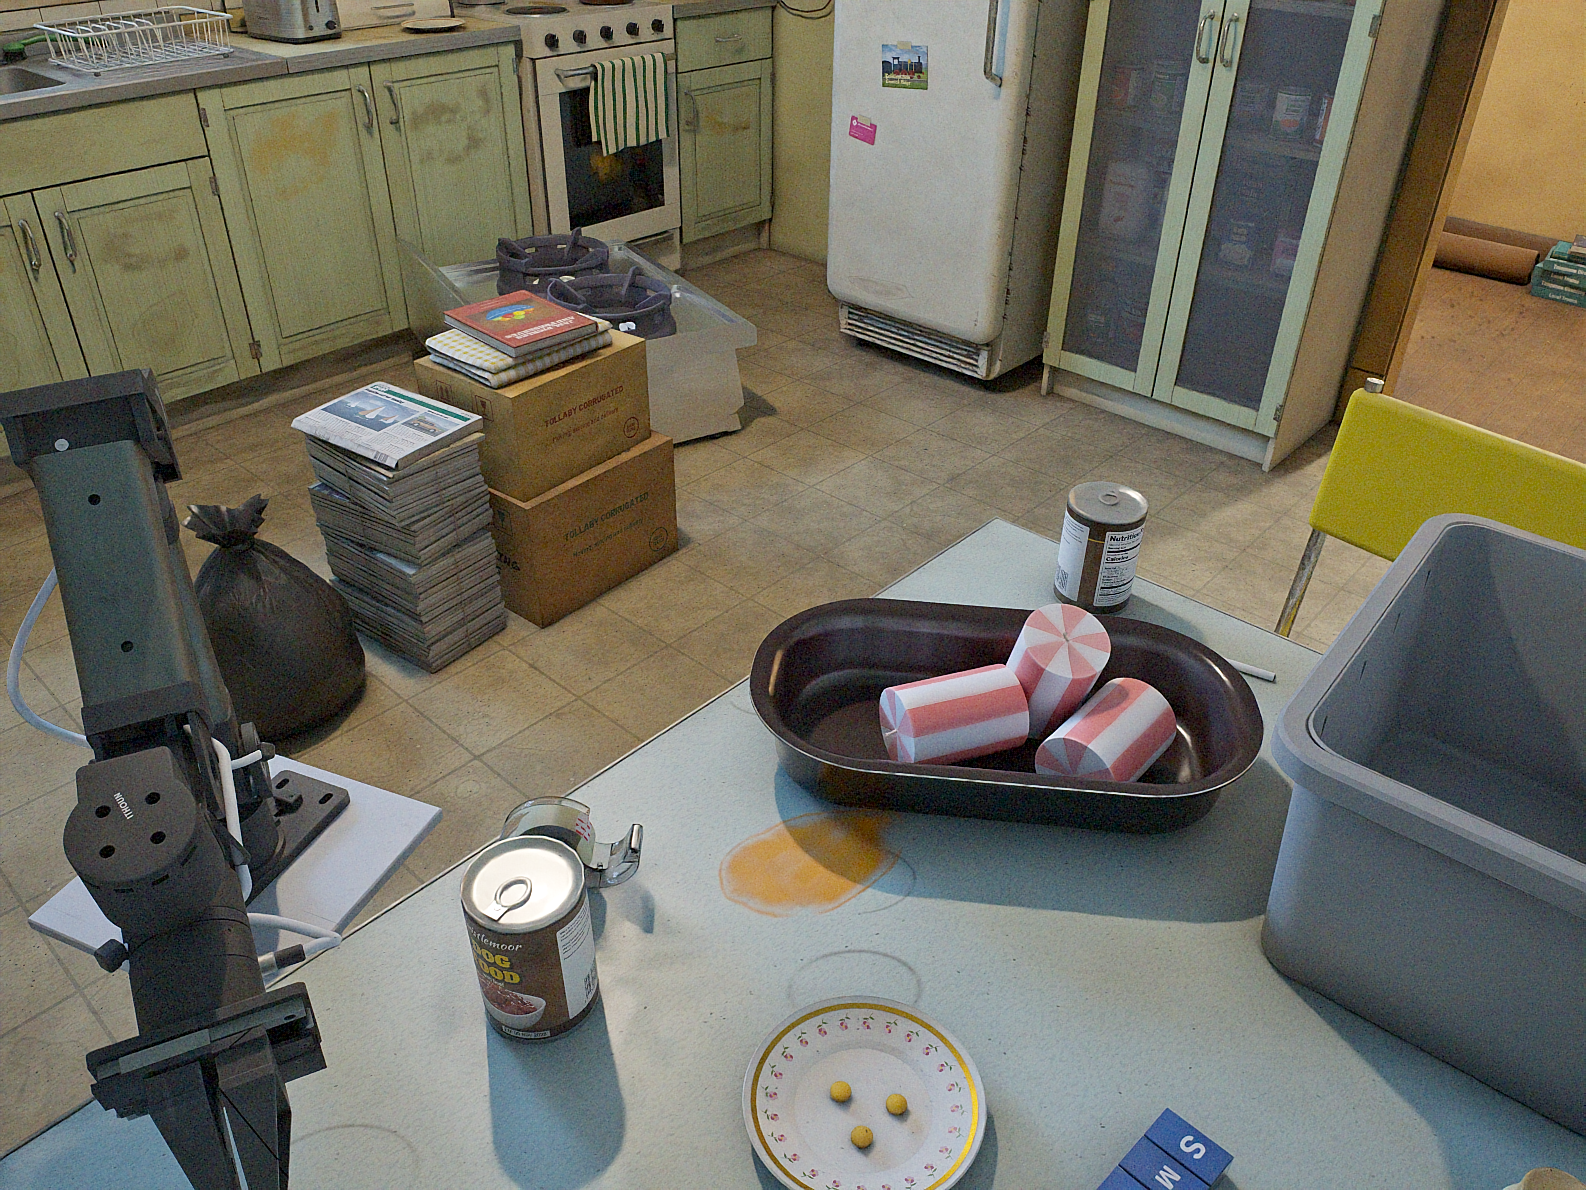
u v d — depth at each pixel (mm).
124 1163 655
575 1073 712
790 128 4171
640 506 2485
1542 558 867
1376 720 897
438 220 3357
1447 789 926
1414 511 1381
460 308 2303
